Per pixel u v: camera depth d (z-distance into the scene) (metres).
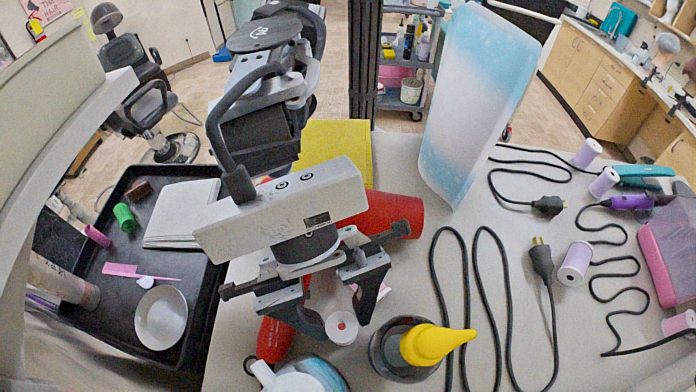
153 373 0.388
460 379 0.239
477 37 0.229
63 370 0.170
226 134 0.148
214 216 0.119
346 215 0.133
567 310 0.272
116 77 0.137
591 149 0.386
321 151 0.430
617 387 0.191
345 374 0.249
